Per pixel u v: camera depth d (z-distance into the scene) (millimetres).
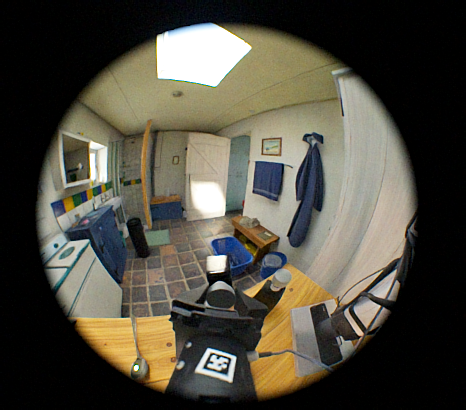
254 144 1558
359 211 175
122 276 800
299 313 183
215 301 117
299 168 968
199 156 2103
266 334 152
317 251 916
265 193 1465
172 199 2425
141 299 673
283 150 1148
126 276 849
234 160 2807
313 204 871
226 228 2418
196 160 2109
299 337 107
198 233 2147
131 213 2328
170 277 1113
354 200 191
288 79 335
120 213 1547
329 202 772
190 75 433
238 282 1195
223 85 608
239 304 104
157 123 1423
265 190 1457
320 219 890
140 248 1173
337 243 262
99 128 475
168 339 112
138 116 885
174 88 547
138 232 1122
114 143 1046
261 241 1295
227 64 347
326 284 274
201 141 1957
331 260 278
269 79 414
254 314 74
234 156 2759
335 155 584
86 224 406
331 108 371
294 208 1191
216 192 2630
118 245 971
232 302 118
